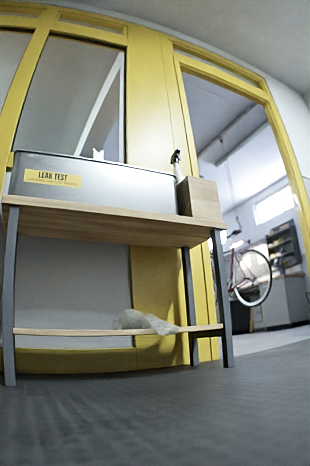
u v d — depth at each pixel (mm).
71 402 532
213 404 476
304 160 2289
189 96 3332
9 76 2282
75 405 507
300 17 1860
